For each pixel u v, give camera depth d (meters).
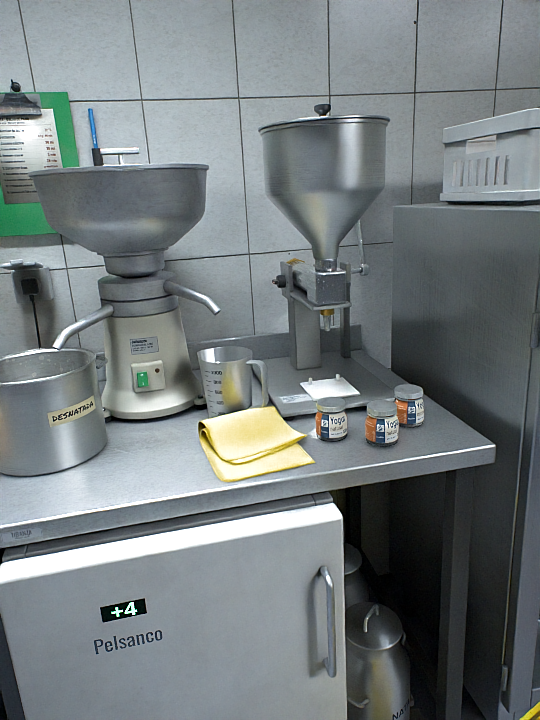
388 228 1.554
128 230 1.020
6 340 1.416
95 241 1.055
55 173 0.973
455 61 1.460
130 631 0.878
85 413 1.001
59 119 1.290
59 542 0.881
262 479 0.917
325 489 0.938
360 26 1.383
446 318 1.208
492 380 1.065
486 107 1.514
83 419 0.999
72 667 0.873
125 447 1.067
